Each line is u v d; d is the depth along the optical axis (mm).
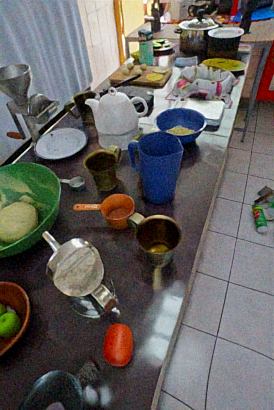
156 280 557
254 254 1499
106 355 425
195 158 825
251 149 2156
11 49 974
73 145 920
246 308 1295
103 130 834
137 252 608
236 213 1713
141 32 1288
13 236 623
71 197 749
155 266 580
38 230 557
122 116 804
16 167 705
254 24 1844
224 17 2053
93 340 484
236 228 1633
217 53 1351
